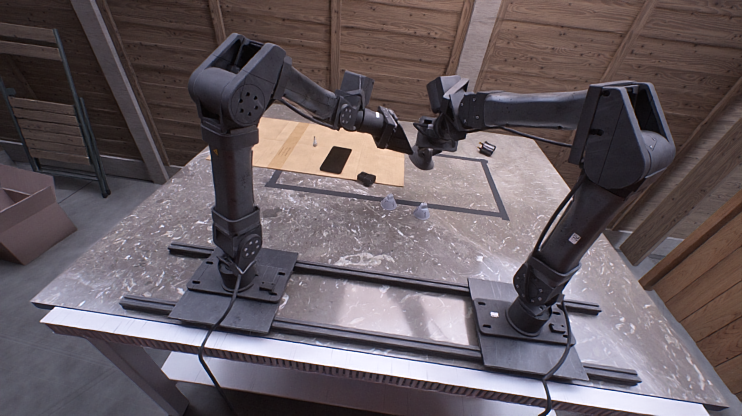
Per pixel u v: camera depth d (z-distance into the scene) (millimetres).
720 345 1290
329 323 571
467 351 535
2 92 1593
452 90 580
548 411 472
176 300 577
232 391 1100
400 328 577
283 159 1005
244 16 1337
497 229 835
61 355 1138
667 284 1554
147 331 529
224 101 367
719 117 1378
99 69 1573
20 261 1402
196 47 1447
